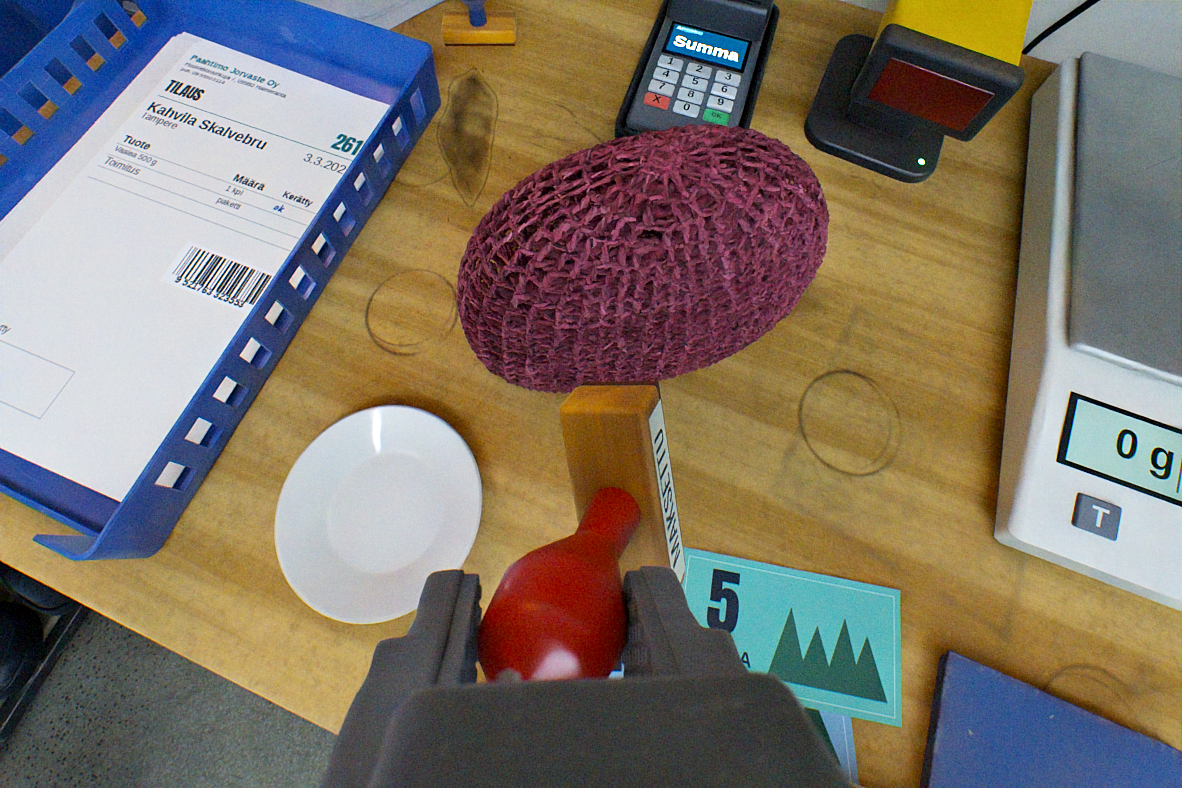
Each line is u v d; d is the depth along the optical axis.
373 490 0.396
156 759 1.013
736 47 0.546
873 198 0.518
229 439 0.414
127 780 0.999
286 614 0.370
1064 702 0.348
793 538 0.398
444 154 0.524
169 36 0.569
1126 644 0.376
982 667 0.355
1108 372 0.396
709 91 0.524
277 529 0.369
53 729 1.025
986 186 0.527
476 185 0.512
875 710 0.356
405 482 0.399
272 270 0.463
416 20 0.592
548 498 0.405
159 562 0.380
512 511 0.400
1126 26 0.603
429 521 0.389
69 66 0.507
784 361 0.452
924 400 0.442
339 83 0.550
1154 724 0.357
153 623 0.365
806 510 0.406
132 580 0.375
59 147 0.510
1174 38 0.596
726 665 0.116
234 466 0.407
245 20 0.555
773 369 0.449
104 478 0.394
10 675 0.894
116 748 1.017
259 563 0.382
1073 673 0.368
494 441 0.420
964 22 0.363
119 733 1.027
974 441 0.430
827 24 0.607
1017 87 0.345
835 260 0.491
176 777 1.003
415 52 0.506
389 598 0.360
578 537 0.159
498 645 0.134
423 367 0.442
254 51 0.564
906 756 0.348
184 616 0.367
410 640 0.121
